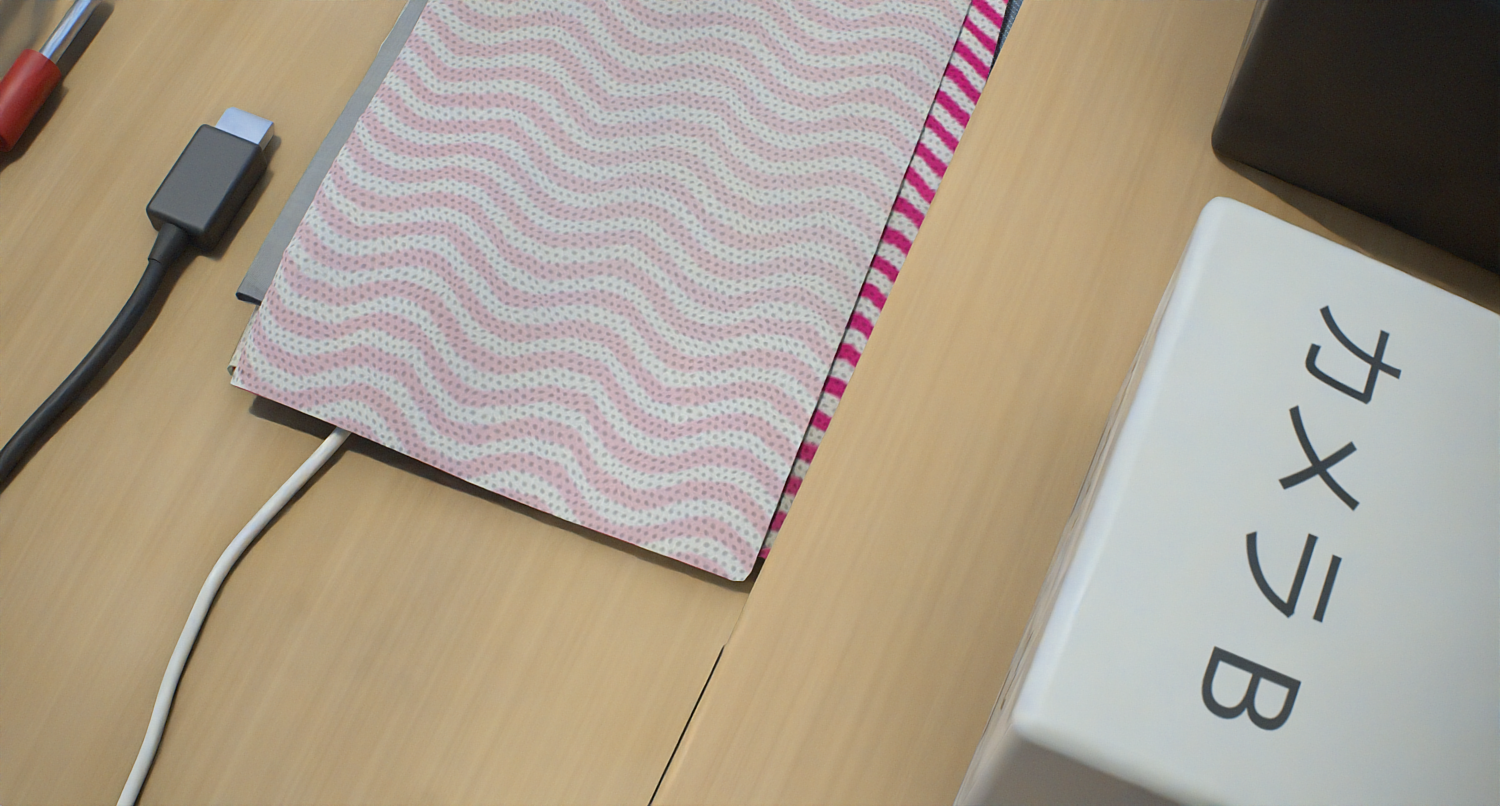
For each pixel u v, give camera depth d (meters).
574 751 0.406
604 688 0.412
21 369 0.442
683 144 0.463
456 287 0.436
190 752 0.403
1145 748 0.198
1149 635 0.204
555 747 0.406
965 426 0.287
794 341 0.440
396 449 0.426
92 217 0.461
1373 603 0.206
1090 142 0.310
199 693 0.409
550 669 0.414
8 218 0.461
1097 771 0.200
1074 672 0.202
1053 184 0.307
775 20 0.480
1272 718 0.200
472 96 0.464
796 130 0.466
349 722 0.407
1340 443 0.215
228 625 0.416
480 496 0.431
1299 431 0.215
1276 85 0.286
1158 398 0.217
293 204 0.448
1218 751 0.198
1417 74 0.268
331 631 0.416
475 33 0.471
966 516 0.281
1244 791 0.196
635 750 0.406
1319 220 0.305
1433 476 0.213
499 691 0.411
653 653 0.416
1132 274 0.300
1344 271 0.225
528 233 0.447
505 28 0.473
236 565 0.422
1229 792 0.196
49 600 0.417
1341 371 0.219
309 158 0.470
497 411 0.430
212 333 0.448
